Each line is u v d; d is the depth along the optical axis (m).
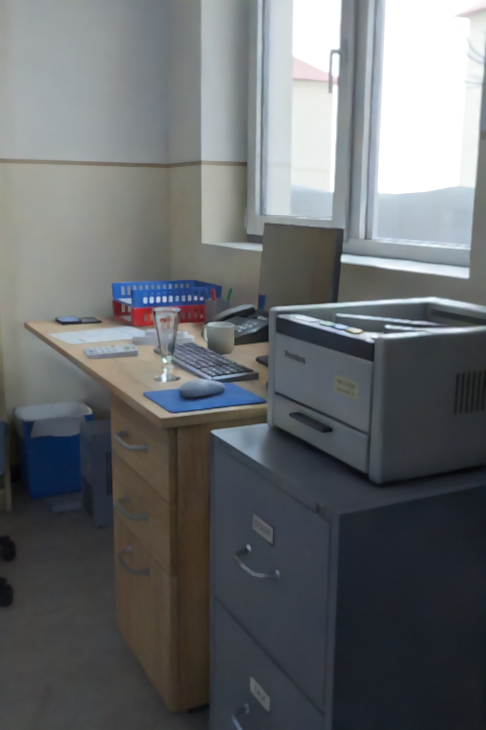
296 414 1.427
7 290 3.096
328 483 1.275
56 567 2.496
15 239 3.071
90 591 2.345
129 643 1.999
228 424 1.664
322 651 1.230
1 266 3.067
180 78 3.103
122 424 1.890
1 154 2.987
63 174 3.106
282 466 1.355
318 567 1.218
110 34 3.083
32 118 3.013
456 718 1.356
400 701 1.285
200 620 1.729
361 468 1.278
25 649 2.040
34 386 3.219
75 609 2.241
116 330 2.619
